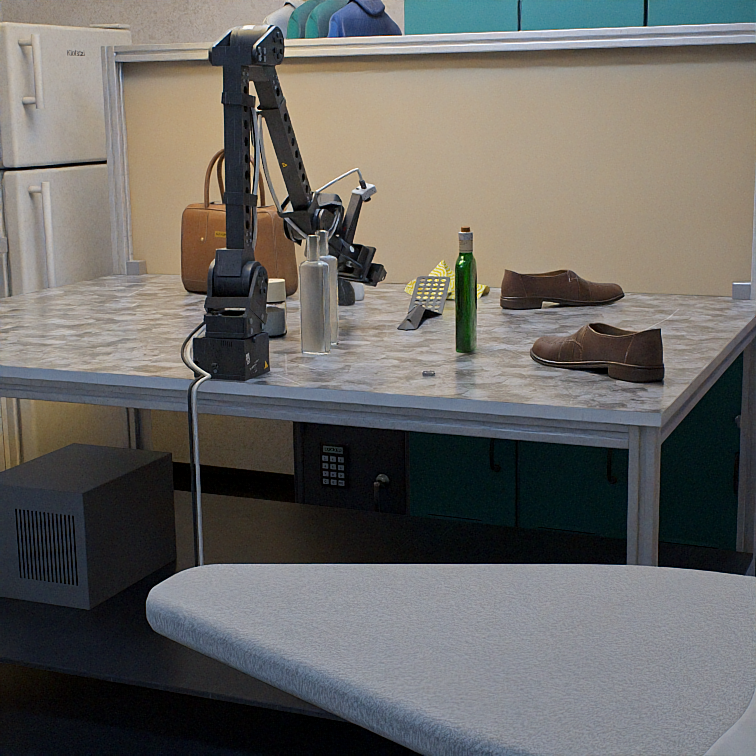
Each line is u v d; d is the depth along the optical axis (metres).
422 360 2.372
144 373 2.298
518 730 0.812
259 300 2.259
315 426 3.786
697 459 3.267
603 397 2.059
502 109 3.172
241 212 2.242
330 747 2.701
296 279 3.150
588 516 3.409
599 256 3.150
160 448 4.481
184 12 4.139
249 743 2.723
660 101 3.031
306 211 2.521
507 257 3.236
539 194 3.177
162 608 1.029
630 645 0.934
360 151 3.329
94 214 3.835
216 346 2.231
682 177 3.044
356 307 2.986
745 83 2.954
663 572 1.075
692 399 2.242
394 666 0.906
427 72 3.225
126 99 3.554
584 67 3.081
